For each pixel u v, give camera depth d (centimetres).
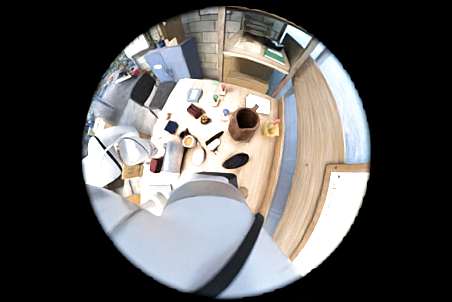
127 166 87.1
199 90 49.0
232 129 36.4
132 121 134.1
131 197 98.2
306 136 30.2
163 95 94.6
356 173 6.6
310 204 20.1
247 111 34.1
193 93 48.5
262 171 47.0
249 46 34.3
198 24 40.1
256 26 38.2
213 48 84.7
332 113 16.4
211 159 46.3
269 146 48.8
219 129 48.3
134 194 115.2
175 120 47.6
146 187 41.8
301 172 29.5
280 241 23.8
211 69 129.4
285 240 21.9
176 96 49.6
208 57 103.0
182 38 50.8
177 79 113.6
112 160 9.9
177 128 47.1
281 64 35.1
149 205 28.2
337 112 14.1
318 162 22.0
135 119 135.0
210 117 48.9
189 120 48.0
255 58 34.0
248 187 45.6
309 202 20.8
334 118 15.8
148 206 27.3
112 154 10.2
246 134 34.3
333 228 7.3
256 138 48.9
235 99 51.2
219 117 49.1
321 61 14.7
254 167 47.0
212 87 51.5
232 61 58.0
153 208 29.2
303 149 31.1
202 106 49.4
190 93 48.5
